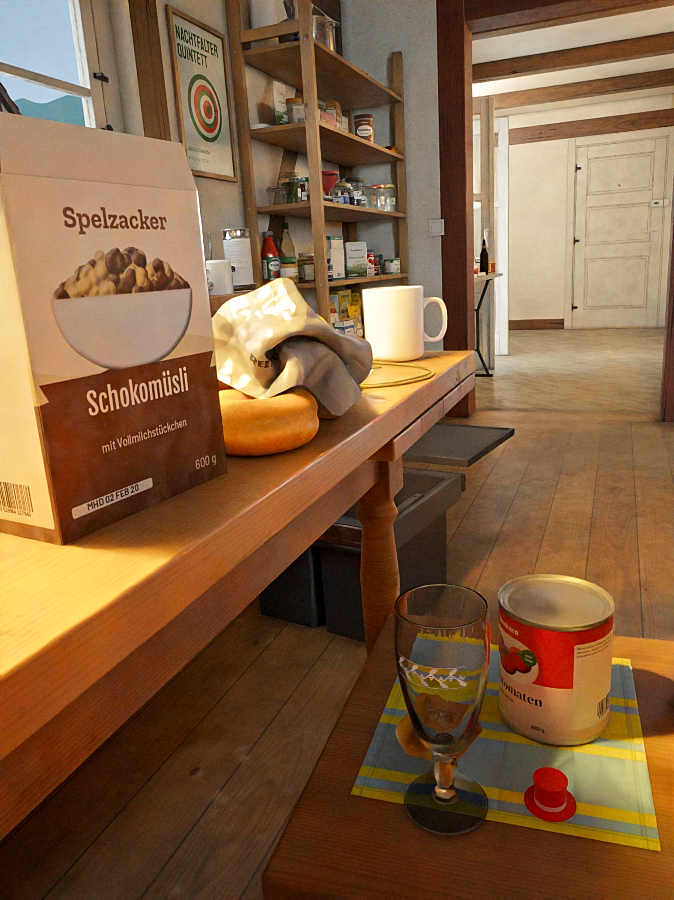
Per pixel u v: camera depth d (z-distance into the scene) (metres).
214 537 0.359
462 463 1.877
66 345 0.342
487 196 5.174
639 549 2.076
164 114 2.273
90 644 0.276
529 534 2.236
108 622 0.285
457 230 3.684
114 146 0.363
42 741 0.389
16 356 0.330
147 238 0.384
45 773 0.393
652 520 2.290
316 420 0.515
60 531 0.348
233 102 2.671
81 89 2.012
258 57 2.674
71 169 0.339
